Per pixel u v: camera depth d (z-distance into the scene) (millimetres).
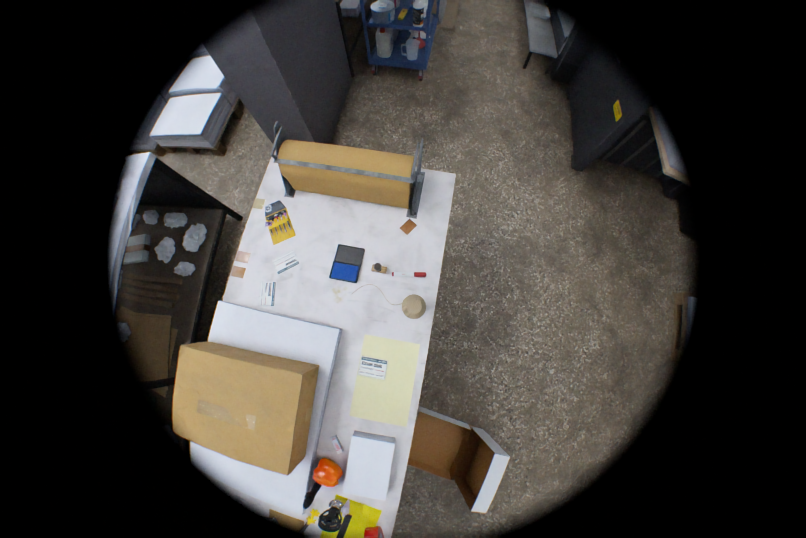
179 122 1916
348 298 988
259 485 780
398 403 897
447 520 1507
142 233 1763
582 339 1788
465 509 1526
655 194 2064
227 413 710
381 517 798
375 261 1021
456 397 1714
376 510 804
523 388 1719
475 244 1967
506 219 2013
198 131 1880
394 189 930
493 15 2631
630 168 2126
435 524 1501
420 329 958
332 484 762
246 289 1000
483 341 1800
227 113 2121
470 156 2149
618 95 1519
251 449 689
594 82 1836
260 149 2198
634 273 1897
